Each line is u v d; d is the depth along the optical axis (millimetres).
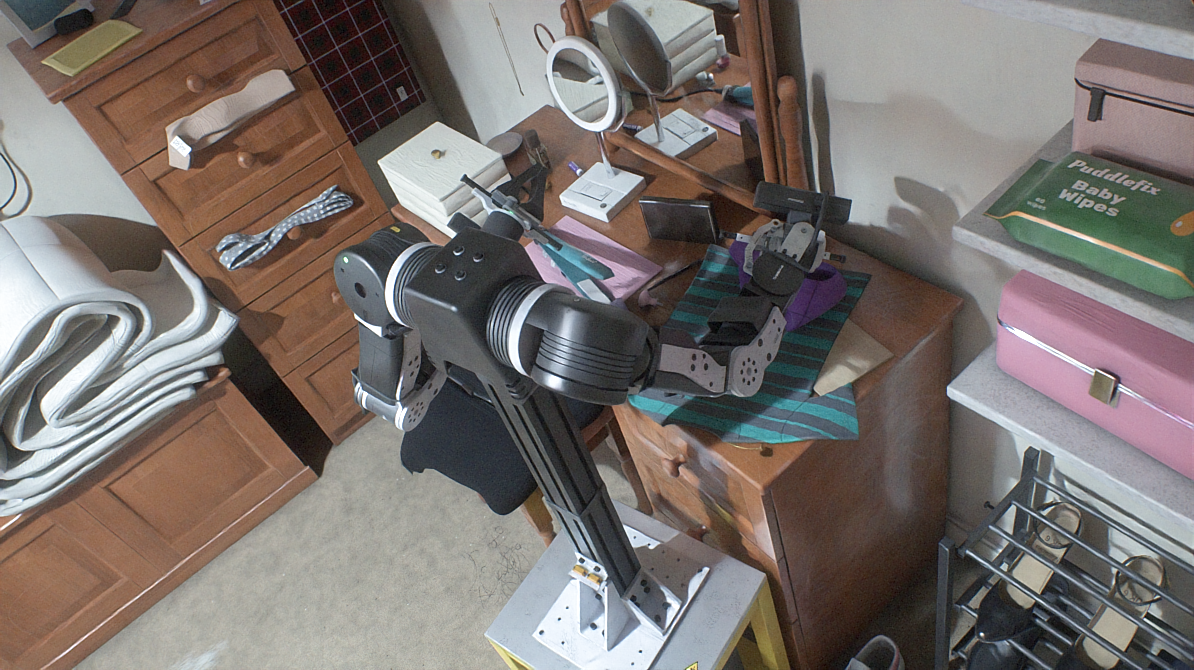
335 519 2346
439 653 2003
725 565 1454
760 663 1656
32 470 1911
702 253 1558
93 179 2207
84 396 1961
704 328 1424
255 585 2265
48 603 2115
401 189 1817
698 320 1440
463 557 2162
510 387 944
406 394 1152
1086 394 963
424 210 1789
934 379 1449
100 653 2240
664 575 1458
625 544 1338
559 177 1830
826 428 1238
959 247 1311
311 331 2287
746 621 1417
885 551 1670
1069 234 790
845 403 1257
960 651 1629
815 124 1388
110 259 2320
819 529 1429
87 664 2227
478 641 1999
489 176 1725
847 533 1511
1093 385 930
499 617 1494
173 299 2098
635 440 1583
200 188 1940
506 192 1281
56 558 2076
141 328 1961
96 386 1980
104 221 2268
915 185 1300
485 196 1274
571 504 1188
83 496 2049
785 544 1372
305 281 2204
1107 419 960
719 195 1657
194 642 2192
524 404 1034
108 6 1943
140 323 1963
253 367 2723
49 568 2076
